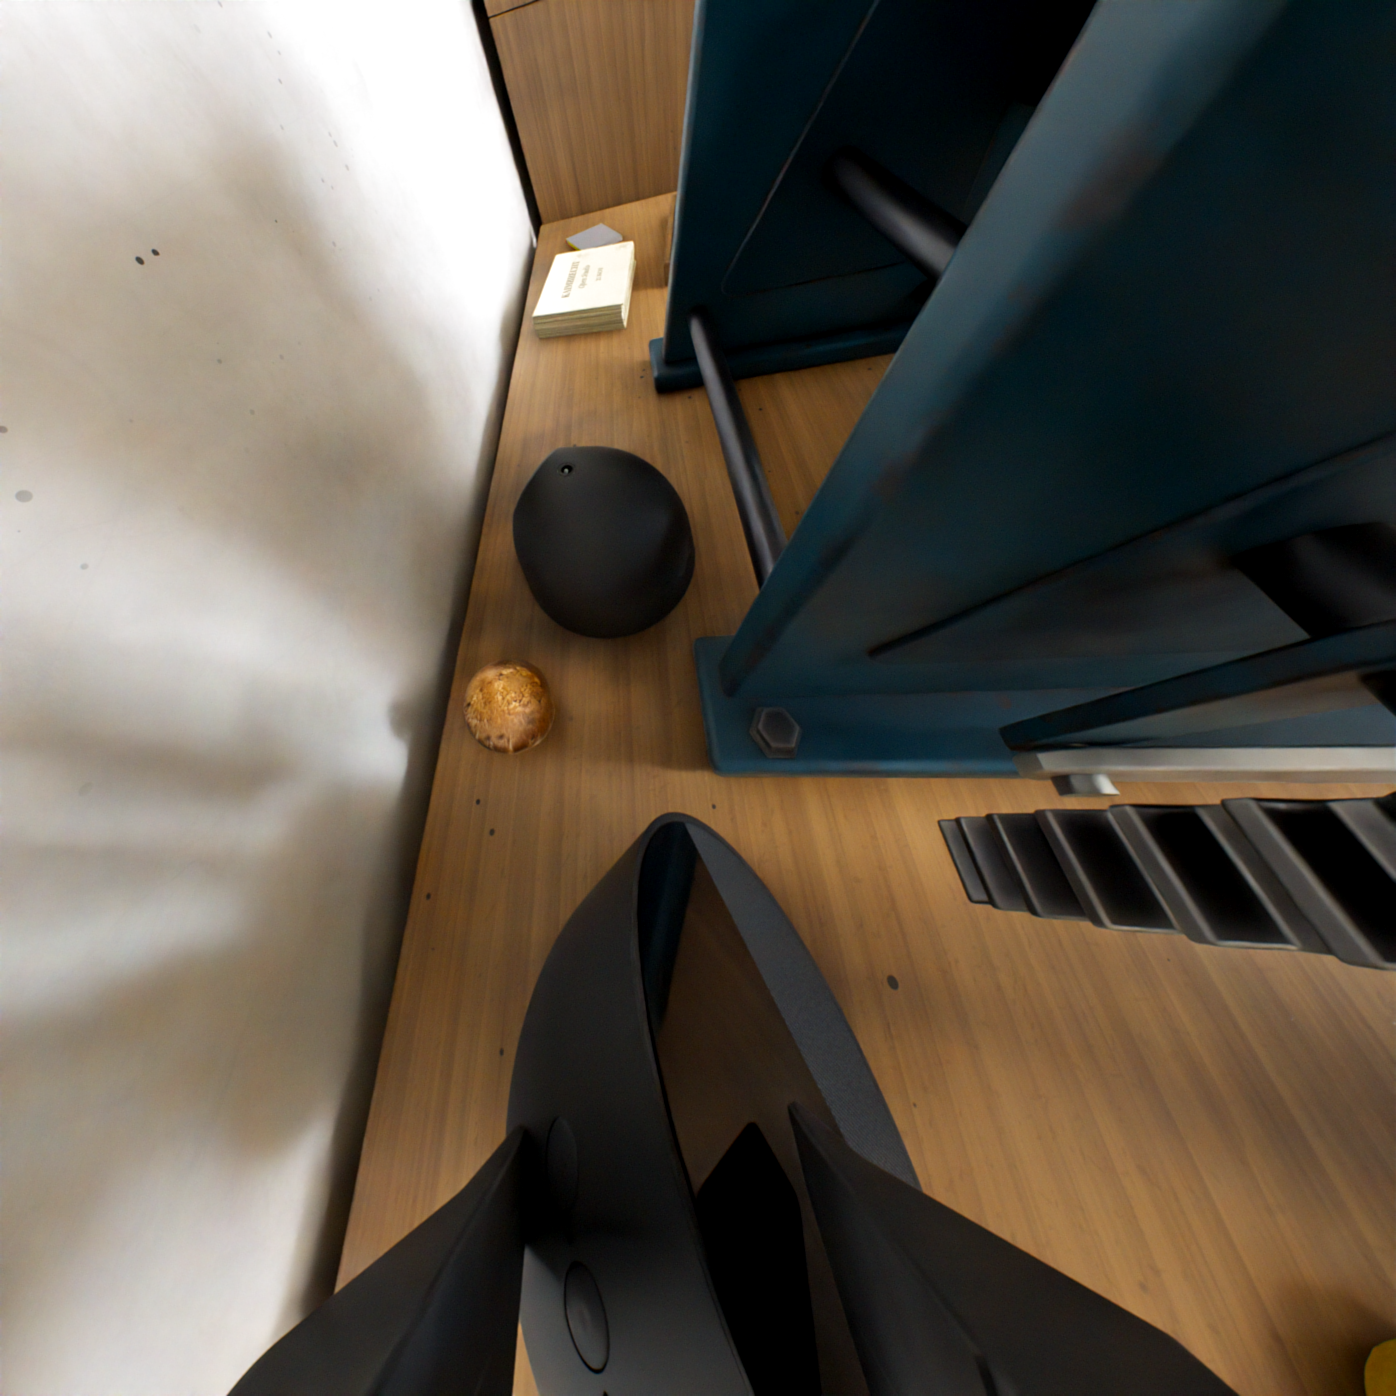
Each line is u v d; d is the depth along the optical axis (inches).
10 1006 3.81
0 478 4.15
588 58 22.50
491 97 23.18
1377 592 3.05
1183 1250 4.51
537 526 9.07
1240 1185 4.64
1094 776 4.83
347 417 9.01
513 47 22.26
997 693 7.10
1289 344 2.23
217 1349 4.94
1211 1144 4.81
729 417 9.75
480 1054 6.46
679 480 12.34
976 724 6.91
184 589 5.59
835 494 3.86
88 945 4.33
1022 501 3.27
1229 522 3.27
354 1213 5.84
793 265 11.90
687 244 11.63
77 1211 4.04
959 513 3.41
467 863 7.94
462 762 9.02
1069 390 2.49
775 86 9.18
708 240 11.54
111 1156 4.31
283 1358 2.12
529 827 8.06
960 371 2.51
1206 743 6.20
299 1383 2.00
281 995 6.16
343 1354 2.10
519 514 9.69
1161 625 4.72
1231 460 2.88
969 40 8.53
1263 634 4.83
